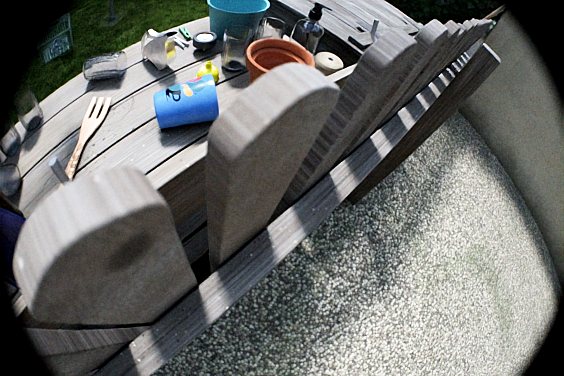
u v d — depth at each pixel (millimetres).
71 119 412
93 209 59
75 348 108
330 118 215
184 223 976
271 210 260
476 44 1159
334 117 211
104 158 406
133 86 483
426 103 529
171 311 247
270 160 133
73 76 1325
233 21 542
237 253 294
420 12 1885
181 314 249
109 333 187
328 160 287
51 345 83
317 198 347
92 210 59
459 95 709
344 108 198
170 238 108
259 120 98
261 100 98
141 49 501
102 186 65
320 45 832
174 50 477
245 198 153
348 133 247
